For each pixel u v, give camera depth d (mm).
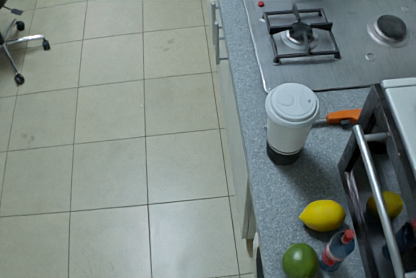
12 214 1797
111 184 1862
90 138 1990
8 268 1667
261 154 885
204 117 2028
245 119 931
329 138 899
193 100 2082
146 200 1818
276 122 737
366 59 1002
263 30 1060
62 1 2519
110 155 1938
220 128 1994
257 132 913
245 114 938
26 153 1959
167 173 1881
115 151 1948
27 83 2185
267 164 872
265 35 1051
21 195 1844
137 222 1766
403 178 551
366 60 1000
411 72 978
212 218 1766
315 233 792
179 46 2271
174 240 1721
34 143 1986
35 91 2153
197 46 2266
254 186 848
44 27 2405
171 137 1977
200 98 2086
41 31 2388
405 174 545
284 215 813
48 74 2210
